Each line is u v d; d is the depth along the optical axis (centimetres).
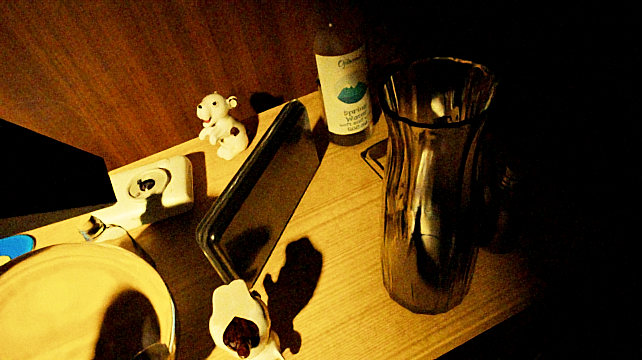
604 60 71.9
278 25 55.0
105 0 44.7
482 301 33.4
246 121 56.4
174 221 45.3
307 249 39.8
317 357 32.4
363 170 46.1
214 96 46.1
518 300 33.1
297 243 40.5
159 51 50.7
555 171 111.8
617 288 87.1
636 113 118.8
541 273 34.3
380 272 36.8
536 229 37.3
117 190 45.0
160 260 41.7
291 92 62.9
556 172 111.5
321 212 42.8
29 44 44.4
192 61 53.2
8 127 6.3
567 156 114.9
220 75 56.2
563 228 36.9
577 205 38.4
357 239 39.7
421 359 31.7
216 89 57.3
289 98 63.5
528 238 36.8
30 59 45.4
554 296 41.9
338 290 36.2
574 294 87.6
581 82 78.5
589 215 37.5
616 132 118.3
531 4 72.1
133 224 43.6
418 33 65.8
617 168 109.2
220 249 31.5
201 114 45.6
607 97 104.8
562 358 79.4
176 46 51.1
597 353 79.0
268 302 36.5
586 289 88.0
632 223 97.2
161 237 43.9
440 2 63.6
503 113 90.2
